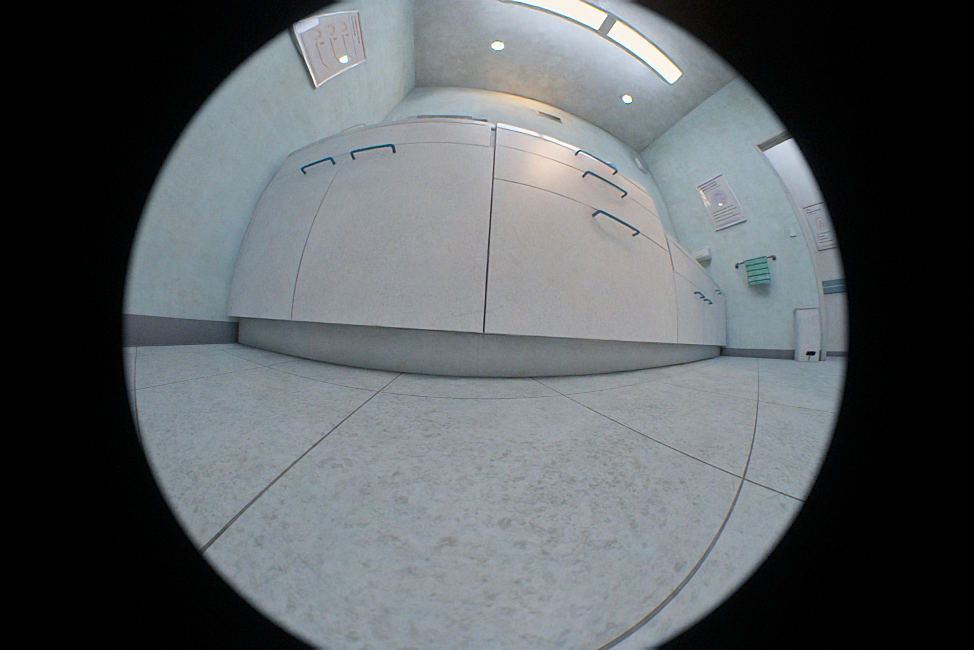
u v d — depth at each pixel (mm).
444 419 195
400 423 169
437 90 840
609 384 360
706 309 609
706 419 105
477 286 374
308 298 307
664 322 485
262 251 262
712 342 635
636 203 490
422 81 716
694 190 784
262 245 260
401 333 413
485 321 376
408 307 351
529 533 53
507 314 383
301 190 284
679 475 56
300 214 291
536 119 1007
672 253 525
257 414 78
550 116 1030
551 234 406
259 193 215
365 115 543
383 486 77
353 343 390
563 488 86
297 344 355
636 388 305
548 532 52
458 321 367
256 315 264
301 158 265
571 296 410
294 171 266
